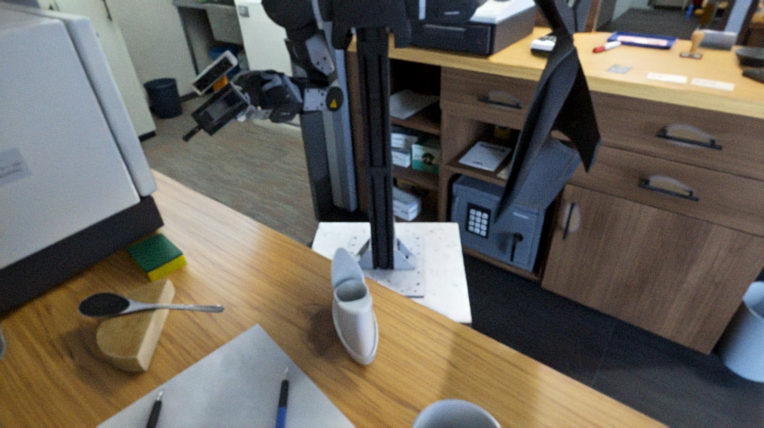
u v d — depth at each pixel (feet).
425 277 3.809
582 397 1.515
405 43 2.647
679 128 3.726
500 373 1.607
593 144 1.544
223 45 12.829
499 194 5.437
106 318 1.793
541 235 5.380
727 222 3.852
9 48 1.627
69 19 1.779
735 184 3.674
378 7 2.536
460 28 4.513
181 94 12.251
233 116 2.275
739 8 6.820
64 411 1.543
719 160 3.661
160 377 1.646
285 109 2.788
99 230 2.125
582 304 5.481
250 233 2.391
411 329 1.794
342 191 6.975
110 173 2.071
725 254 3.991
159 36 11.271
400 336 1.767
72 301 2.002
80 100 1.873
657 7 20.973
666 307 4.599
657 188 3.947
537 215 5.189
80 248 2.078
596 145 1.501
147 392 1.595
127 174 2.141
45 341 1.811
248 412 1.515
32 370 1.693
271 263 2.174
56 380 1.651
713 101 3.462
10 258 1.843
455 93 4.892
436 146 6.046
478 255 5.981
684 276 4.322
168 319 1.889
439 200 5.924
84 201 2.015
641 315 4.827
